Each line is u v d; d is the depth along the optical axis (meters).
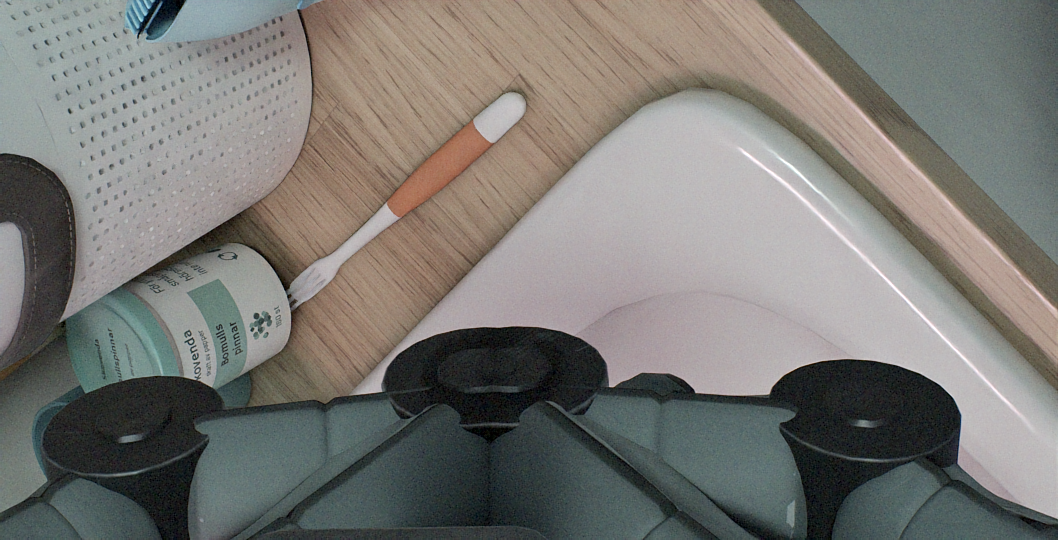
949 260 0.504
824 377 0.116
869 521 0.103
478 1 0.562
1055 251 0.557
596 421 0.112
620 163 0.532
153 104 0.527
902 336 0.501
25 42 0.484
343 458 0.111
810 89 0.505
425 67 0.588
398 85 0.599
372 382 0.648
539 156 0.577
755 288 0.525
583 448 0.106
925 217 0.502
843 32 0.570
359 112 0.616
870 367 0.117
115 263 0.538
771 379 0.698
